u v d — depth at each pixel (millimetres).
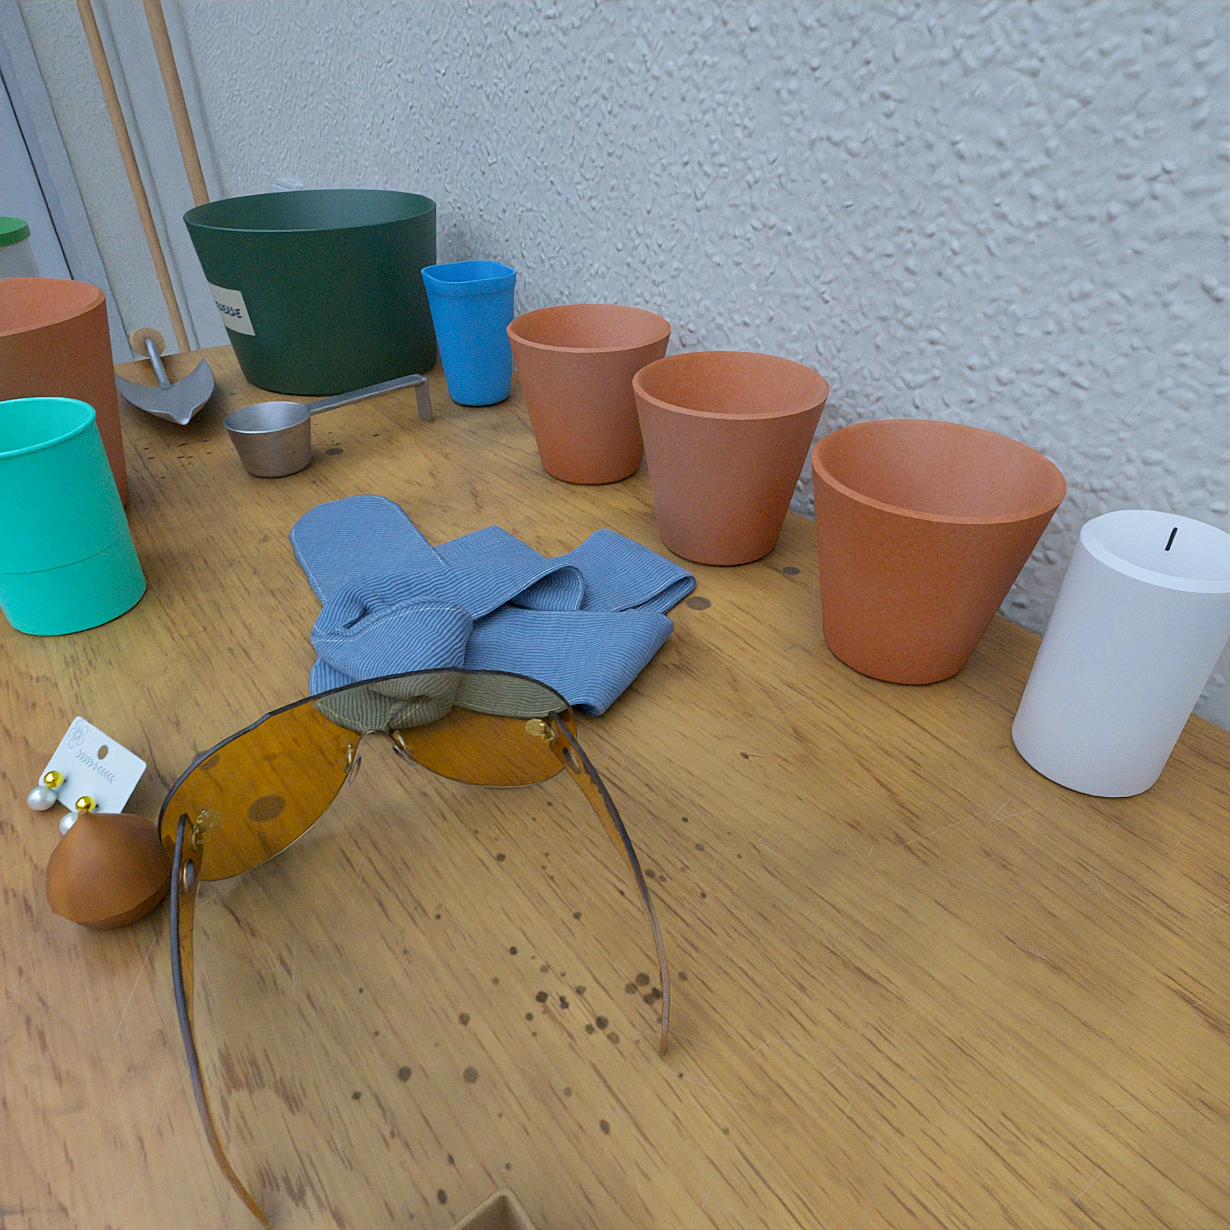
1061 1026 256
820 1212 216
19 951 279
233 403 692
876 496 414
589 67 578
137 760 321
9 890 299
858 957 276
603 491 557
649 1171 224
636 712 376
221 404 690
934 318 434
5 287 515
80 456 395
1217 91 312
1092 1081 243
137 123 1693
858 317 471
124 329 2020
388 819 325
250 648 416
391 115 829
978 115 383
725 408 501
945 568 337
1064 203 366
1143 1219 215
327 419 662
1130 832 318
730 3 469
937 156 404
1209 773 344
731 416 408
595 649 389
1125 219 350
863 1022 258
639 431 551
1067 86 350
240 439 553
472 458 601
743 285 532
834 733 364
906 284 441
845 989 267
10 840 317
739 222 517
